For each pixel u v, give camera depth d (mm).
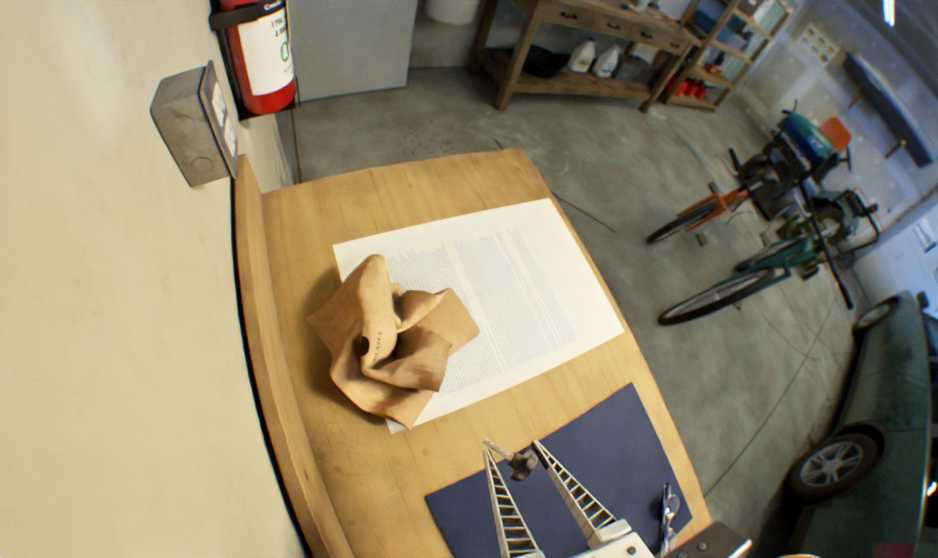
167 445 130
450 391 450
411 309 428
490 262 559
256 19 353
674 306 1721
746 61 2686
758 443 1462
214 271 296
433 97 2125
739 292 1124
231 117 460
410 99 2066
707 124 3227
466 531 362
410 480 383
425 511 368
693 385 1549
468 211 598
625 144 2410
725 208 1536
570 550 368
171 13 195
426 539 350
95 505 60
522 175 674
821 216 2746
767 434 1503
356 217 542
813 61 2778
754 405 1579
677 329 1692
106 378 99
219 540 133
